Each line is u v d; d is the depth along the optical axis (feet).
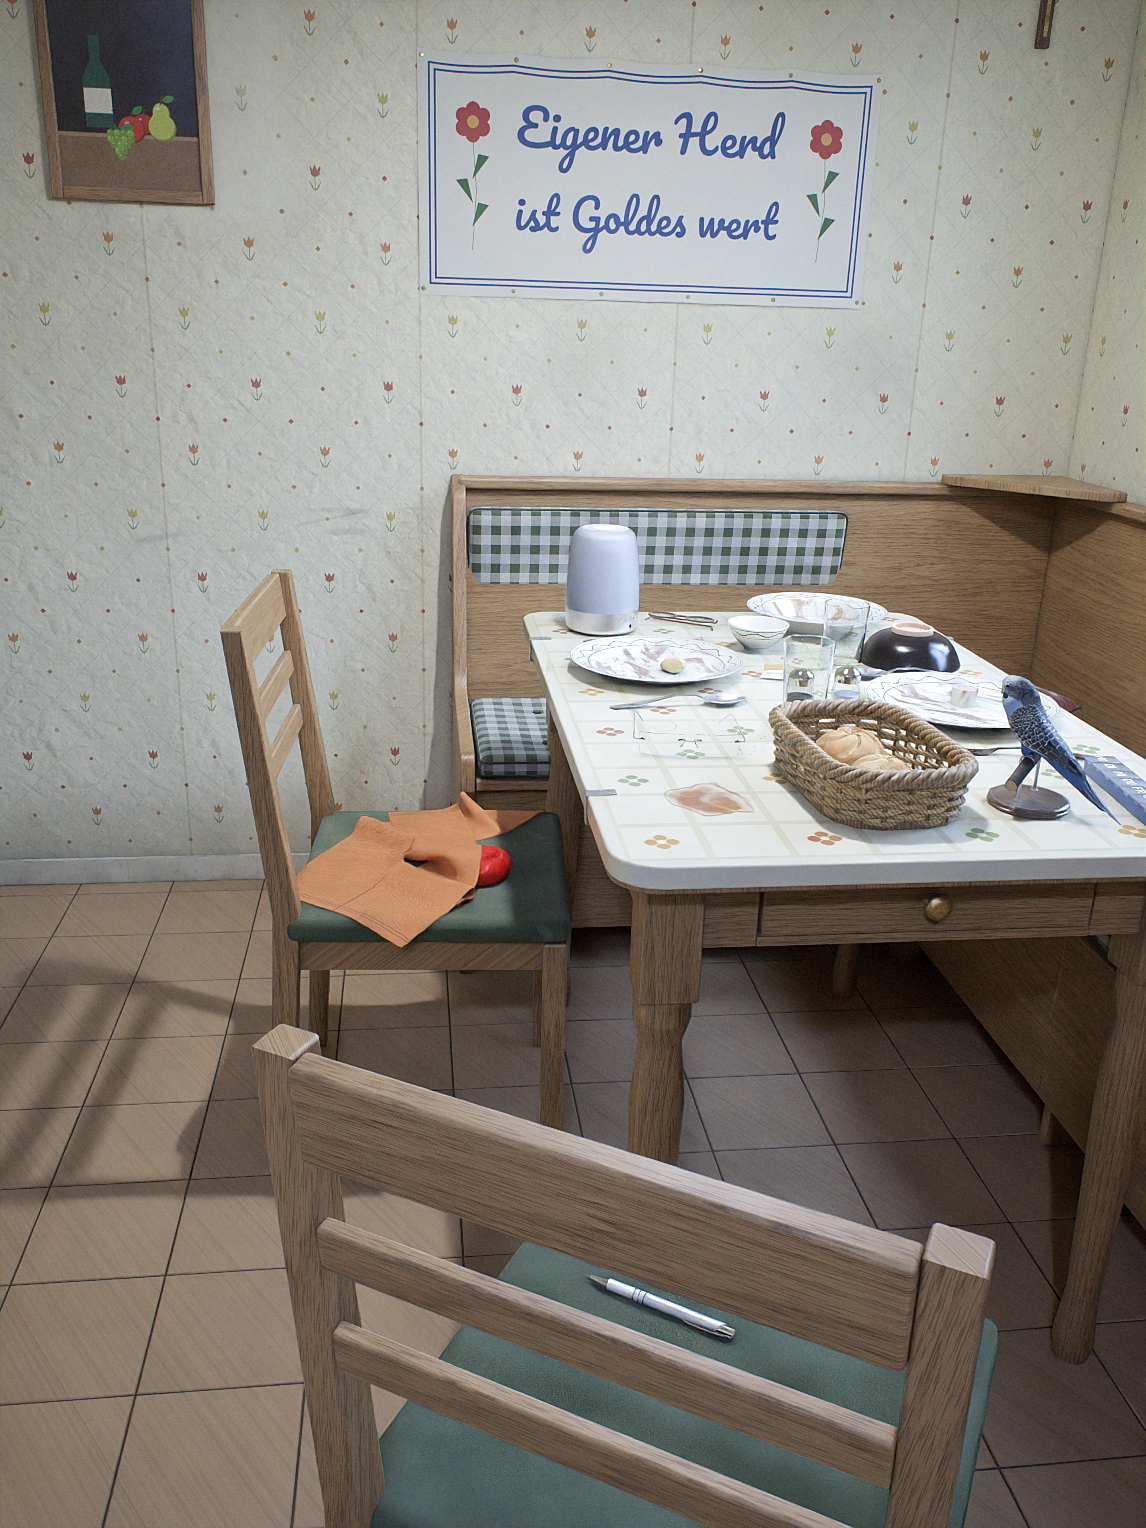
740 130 8.242
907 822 4.399
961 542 9.307
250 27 7.723
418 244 8.251
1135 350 8.418
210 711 9.123
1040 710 4.552
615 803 4.570
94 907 9.050
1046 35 8.246
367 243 8.211
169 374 8.329
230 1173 6.346
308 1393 2.768
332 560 8.868
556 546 8.906
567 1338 2.308
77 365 8.241
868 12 8.119
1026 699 4.549
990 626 9.559
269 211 8.077
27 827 9.244
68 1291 5.563
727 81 8.140
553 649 6.604
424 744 9.407
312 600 8.945
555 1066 6.111
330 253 8.204
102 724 9.057
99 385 8.298
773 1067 7.386
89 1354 5.237
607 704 5.713
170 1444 4.839
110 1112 6.789
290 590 6.524
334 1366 2.686
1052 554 9.375
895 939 4.533
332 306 8.312
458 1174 2.229
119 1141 6.559
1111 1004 5.959
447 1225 6.036
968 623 9.529
